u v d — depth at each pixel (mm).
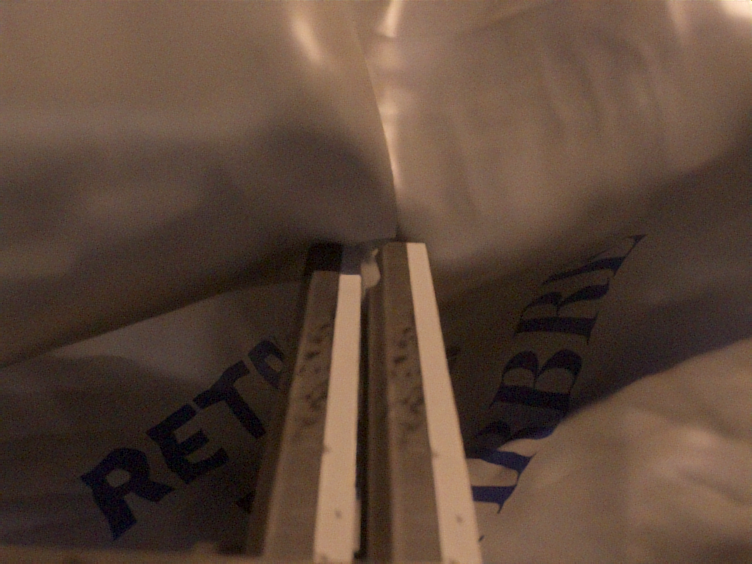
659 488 110
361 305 88
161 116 64
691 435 113
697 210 107
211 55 64
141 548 121
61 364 150
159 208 69
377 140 72
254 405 160
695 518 108
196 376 159
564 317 137
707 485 108
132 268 73
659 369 123
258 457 148
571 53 94
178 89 64
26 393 144
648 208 95
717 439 111
